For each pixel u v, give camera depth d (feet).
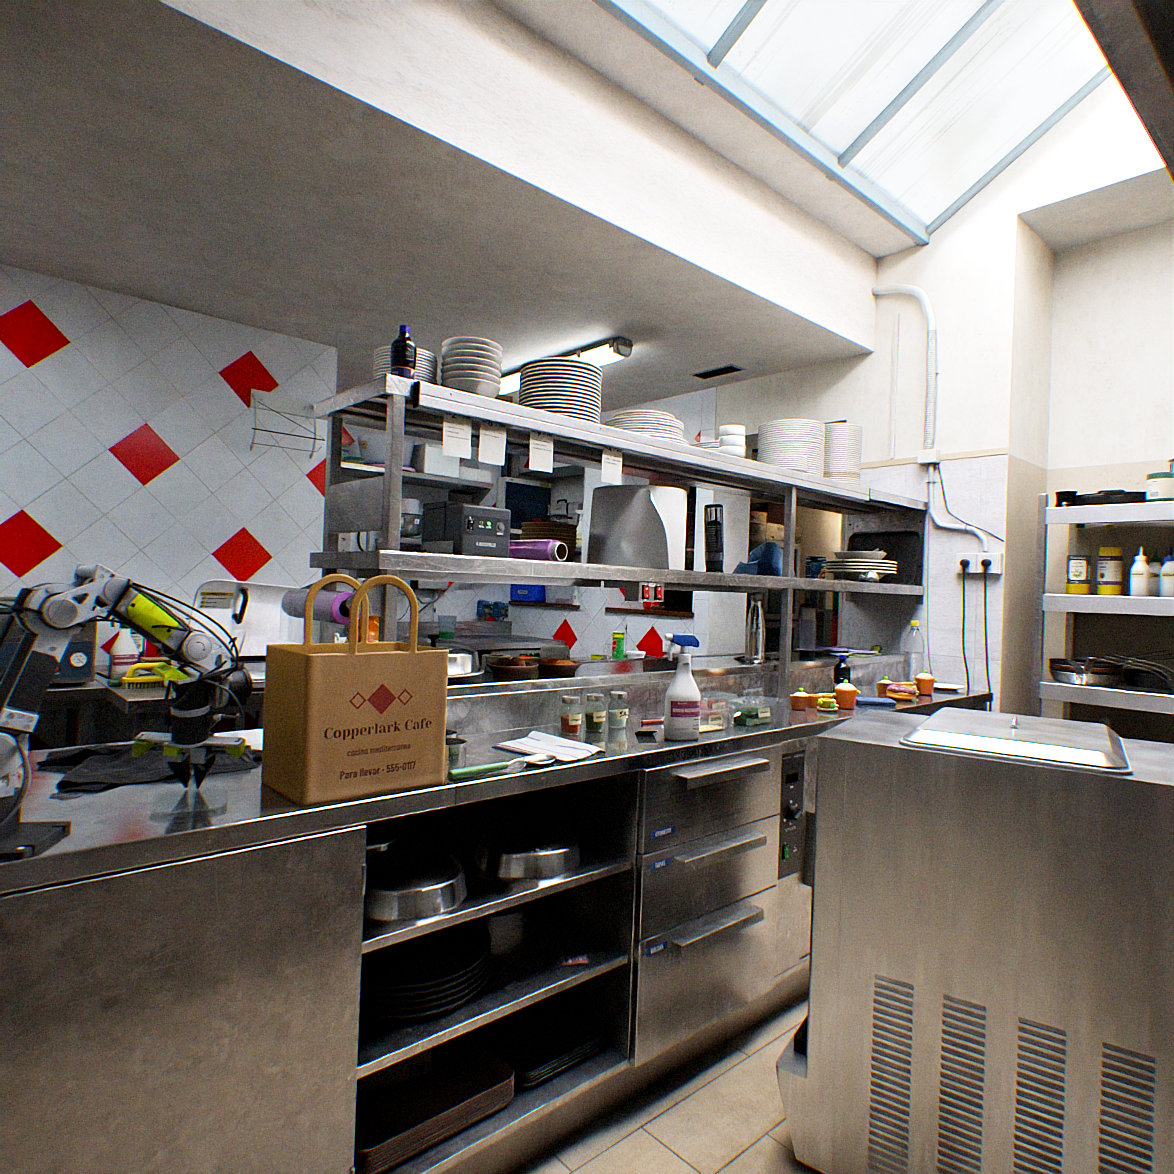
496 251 8.880
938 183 10.522
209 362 11.455
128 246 9.110
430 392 5.492
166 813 3.813
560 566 6.453
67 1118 3.260
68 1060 3.258
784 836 7.048
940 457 11.135
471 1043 5.551
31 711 3.374
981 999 4.717
